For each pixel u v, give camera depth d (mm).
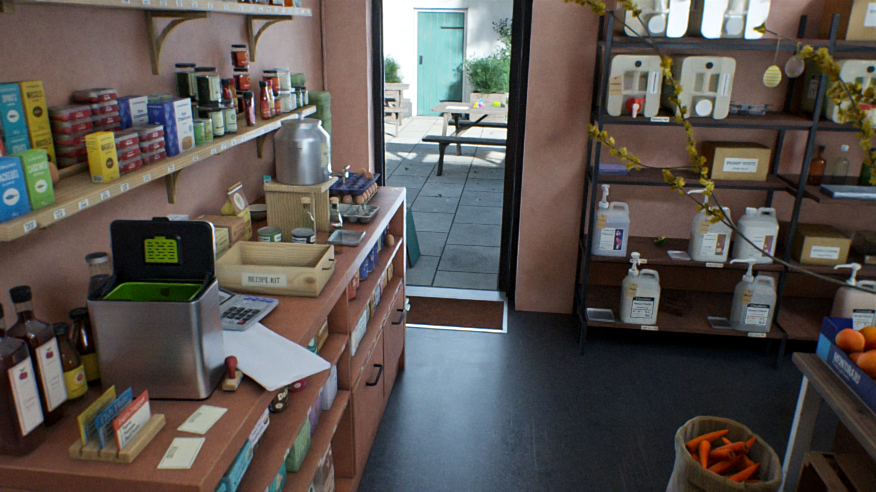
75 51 1585
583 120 3598
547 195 3759
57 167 1485
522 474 2544
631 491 2461
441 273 4585
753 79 3427
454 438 2759
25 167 1184
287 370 1366
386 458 2624
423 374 3260
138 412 1165
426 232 5484
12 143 1346
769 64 3395
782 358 3340
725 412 2980
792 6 3294
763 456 2051
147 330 1245
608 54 3101
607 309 3514
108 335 1249
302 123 2101
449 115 7619
